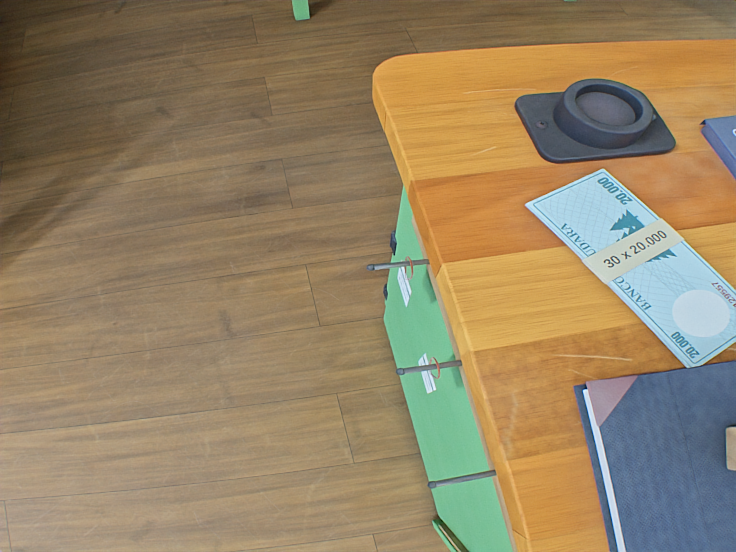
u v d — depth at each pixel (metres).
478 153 0.347
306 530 1.046
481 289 0.310
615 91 0.340
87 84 1.524
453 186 0.337
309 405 1.151
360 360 1.190
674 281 0.306
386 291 1.015
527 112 0.352
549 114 0.351
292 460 1.105
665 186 0.338
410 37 1.584
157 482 1.083
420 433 1.024
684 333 0.292
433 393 0.727
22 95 1.516
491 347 0.297
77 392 1.160
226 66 1.539
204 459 1.104
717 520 0.238
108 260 1.288
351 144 1.416
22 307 1.240
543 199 0.329
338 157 1.399
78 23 1.646
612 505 0.255
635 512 0.236
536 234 0.324
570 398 0.285
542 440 0.276
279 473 1.094
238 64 1.541
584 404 0.281
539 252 0.319
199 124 1.449
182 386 1.167
